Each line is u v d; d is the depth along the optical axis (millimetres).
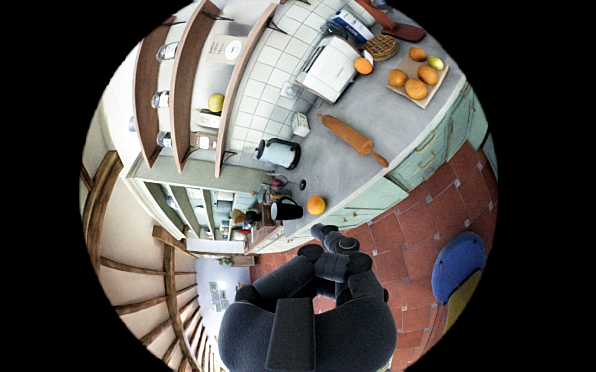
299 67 445
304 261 89
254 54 361
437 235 471
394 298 620
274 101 600
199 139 581
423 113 161
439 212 490
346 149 424
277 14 168
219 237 1973
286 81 508
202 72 353
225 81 447
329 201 481
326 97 439
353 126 395
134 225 819
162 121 462
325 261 86
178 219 1460
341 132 389
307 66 371
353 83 374
